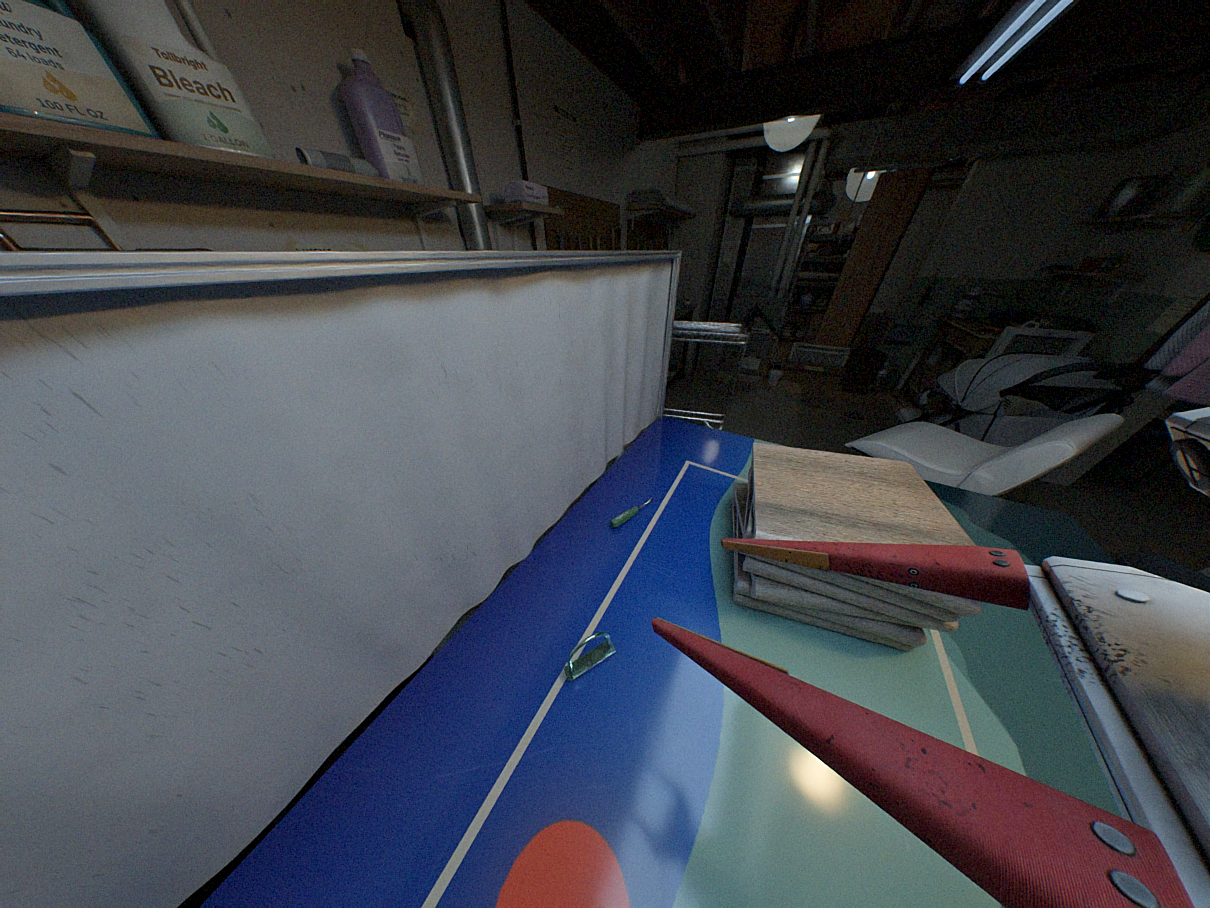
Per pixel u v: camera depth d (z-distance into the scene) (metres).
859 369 3.211
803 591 0.542
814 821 0.389
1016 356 1.345
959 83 1.408
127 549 0.239
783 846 0.373
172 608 0.268
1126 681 0.077
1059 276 2.426
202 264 0.212
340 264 0.274
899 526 0.488
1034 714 0.478
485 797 0.407
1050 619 0.102
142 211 0.623
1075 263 2.336
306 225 0.833
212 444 0.255
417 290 0.360
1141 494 1.967
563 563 0.711
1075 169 2.344
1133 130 1.936
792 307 4.907
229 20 0.650
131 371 0.214
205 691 0.301
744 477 0.979
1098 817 0.060
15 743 0.214
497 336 0.481
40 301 0.182
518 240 1.470
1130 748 0.070
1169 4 1.176
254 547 0.301
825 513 0.521
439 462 0.446
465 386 0.454
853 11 1.648
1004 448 1.157
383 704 0.937
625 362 0.909
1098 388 1.285
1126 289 1.930
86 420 0.207
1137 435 1.894
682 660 0.542
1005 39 1.109
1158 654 0.080
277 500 0.302
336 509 0.347
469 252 0.370
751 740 0.453
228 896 0.345
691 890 0.347
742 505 0.726
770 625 0.592
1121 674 0.078
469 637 0.575
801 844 0.374
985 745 0.448
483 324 0.446
